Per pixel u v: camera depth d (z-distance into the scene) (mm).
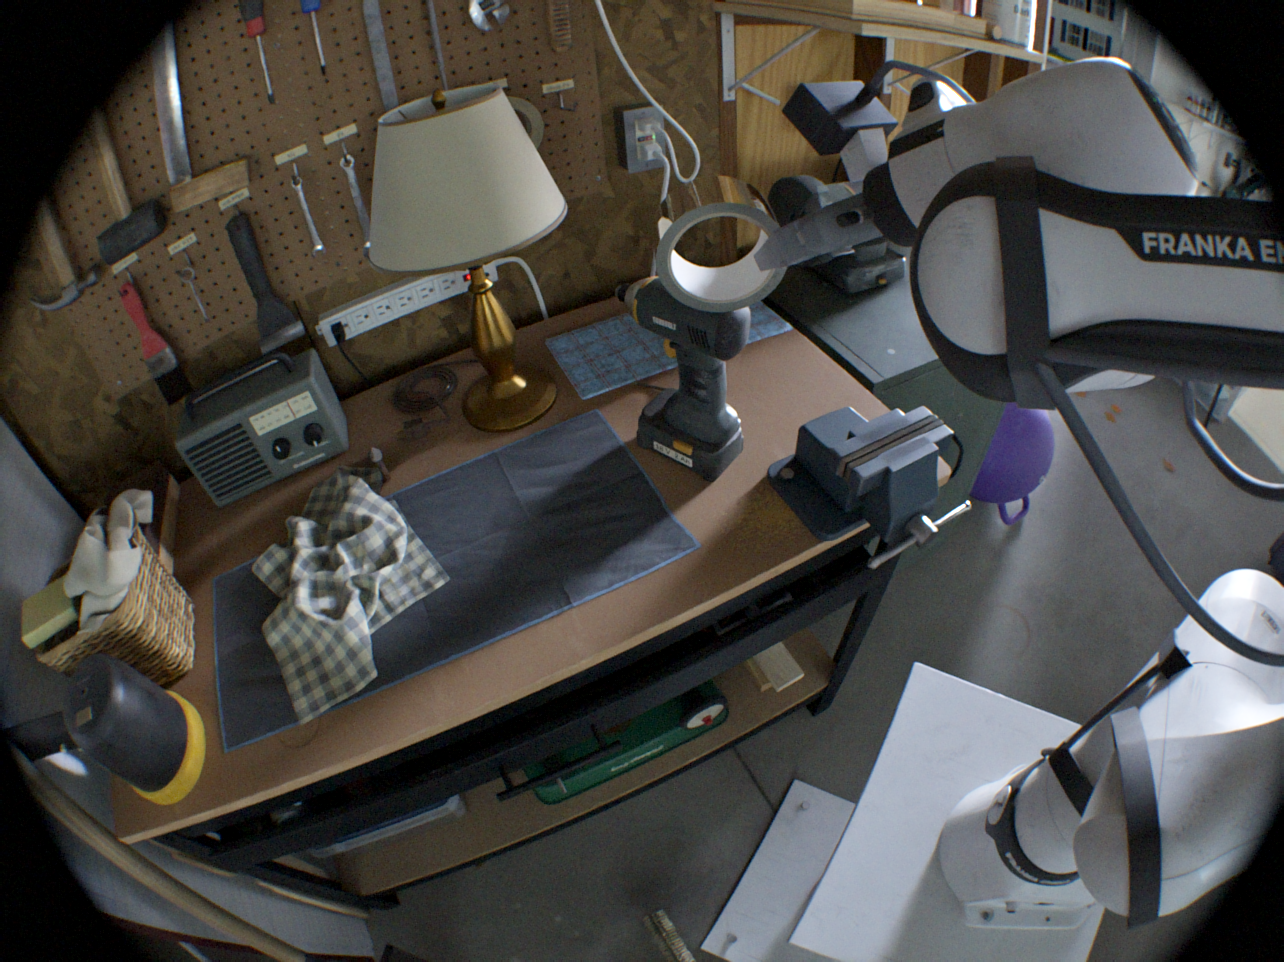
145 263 609
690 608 658
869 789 556
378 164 549
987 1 635
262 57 486
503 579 692
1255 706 183
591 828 1256
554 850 1222
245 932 574
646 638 653
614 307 1040
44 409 629
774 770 1323
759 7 684
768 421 835
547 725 709
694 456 755
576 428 844
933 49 1066
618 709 743
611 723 765
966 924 443
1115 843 199
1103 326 162
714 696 1077
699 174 1021
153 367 680
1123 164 188
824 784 1290
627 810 1282
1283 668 201
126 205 500
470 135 530
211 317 735
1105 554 1615
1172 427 1974
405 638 646
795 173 1204
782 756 1344
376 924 1080
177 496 816
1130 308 152
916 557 1605
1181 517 1674
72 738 390
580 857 1211
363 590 670
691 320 616
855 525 701
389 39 596
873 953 443
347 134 670
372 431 875
